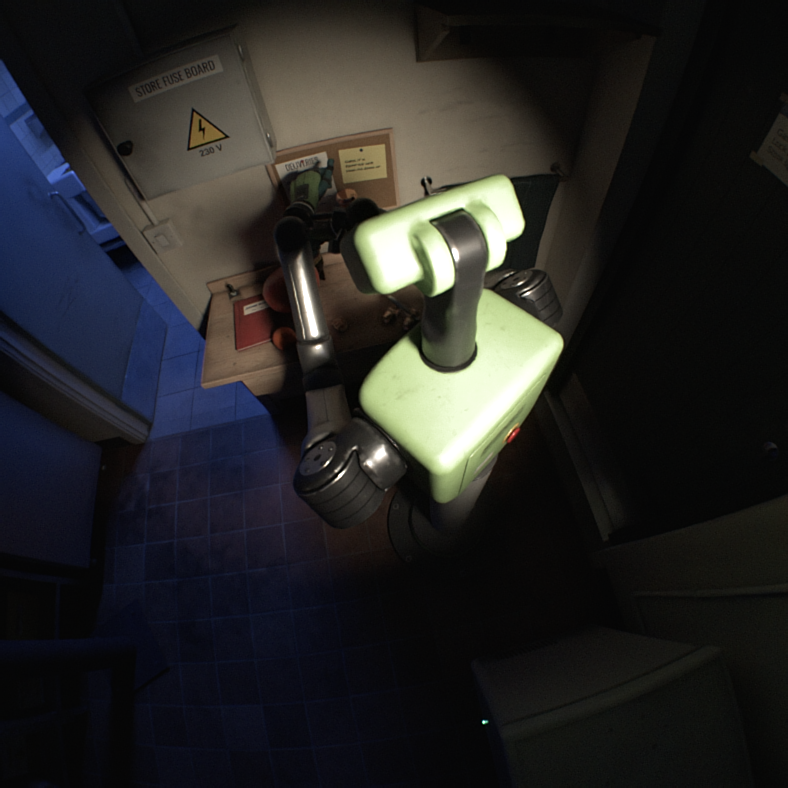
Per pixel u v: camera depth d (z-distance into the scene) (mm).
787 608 522
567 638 1214
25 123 1780
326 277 1151
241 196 914
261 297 1115
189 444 1921
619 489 1448
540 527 1591
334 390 703
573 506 1622
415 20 608
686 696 576
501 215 333
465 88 778
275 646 1405
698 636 813
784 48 374
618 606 1288
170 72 516
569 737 575
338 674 1340
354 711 1262
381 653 1379
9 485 1124
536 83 782
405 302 1071
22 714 1047
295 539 1640
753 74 465
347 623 1448
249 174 865
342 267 1169
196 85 555
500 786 988
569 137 932
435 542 1466
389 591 1506
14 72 431
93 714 1201
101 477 1848
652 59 578
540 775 541
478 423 436
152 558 1612
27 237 1183
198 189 859
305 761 1155
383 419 452
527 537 1575
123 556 1617
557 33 654
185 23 515
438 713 1243
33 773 895
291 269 685
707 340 849
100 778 1033
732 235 683
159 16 484
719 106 580
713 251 754
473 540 1458
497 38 660
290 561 1591
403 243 310
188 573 1573
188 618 1467
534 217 1072
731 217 669
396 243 308
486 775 1097
